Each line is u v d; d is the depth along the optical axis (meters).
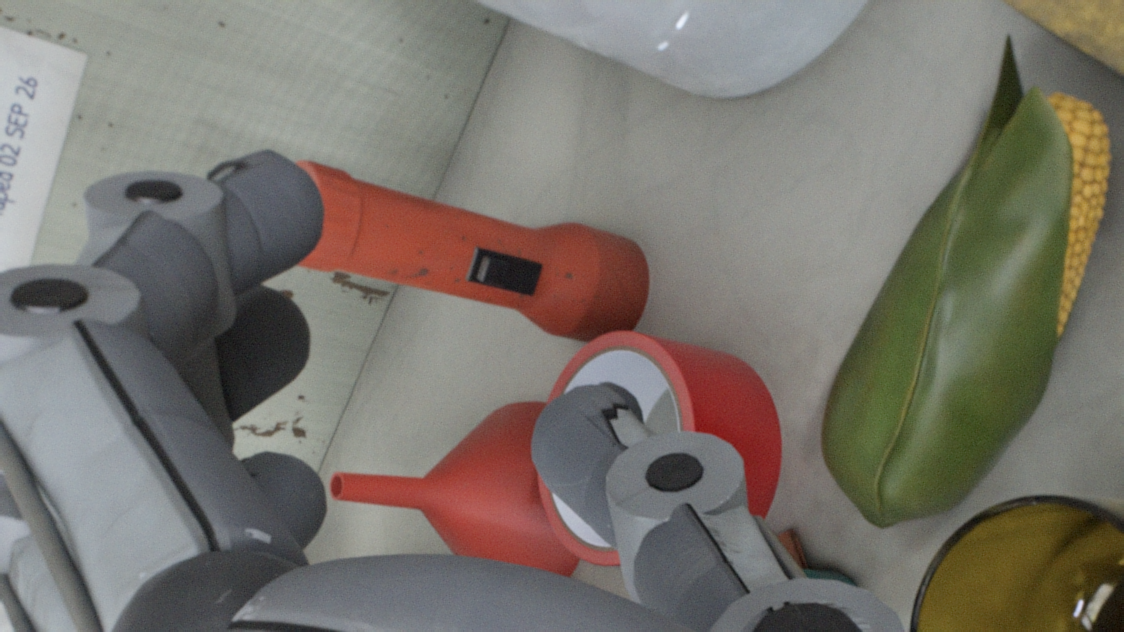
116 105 0.560
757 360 0.510
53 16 0.523
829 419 0.415
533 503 0.577
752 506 0.497
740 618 0.140
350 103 0.615
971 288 0.379
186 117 0.579
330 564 0.085
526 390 0.620
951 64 0.444
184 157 0.592
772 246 0.504
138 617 0.087
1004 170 0.371
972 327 0.381
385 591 0.080
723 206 0.524
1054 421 0.415
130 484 0.099
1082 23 0.361
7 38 0.520
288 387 0.712
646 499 0.160
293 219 0.155
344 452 0.747
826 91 0.485
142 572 0.091
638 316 0.558
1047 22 0.362
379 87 0.617
